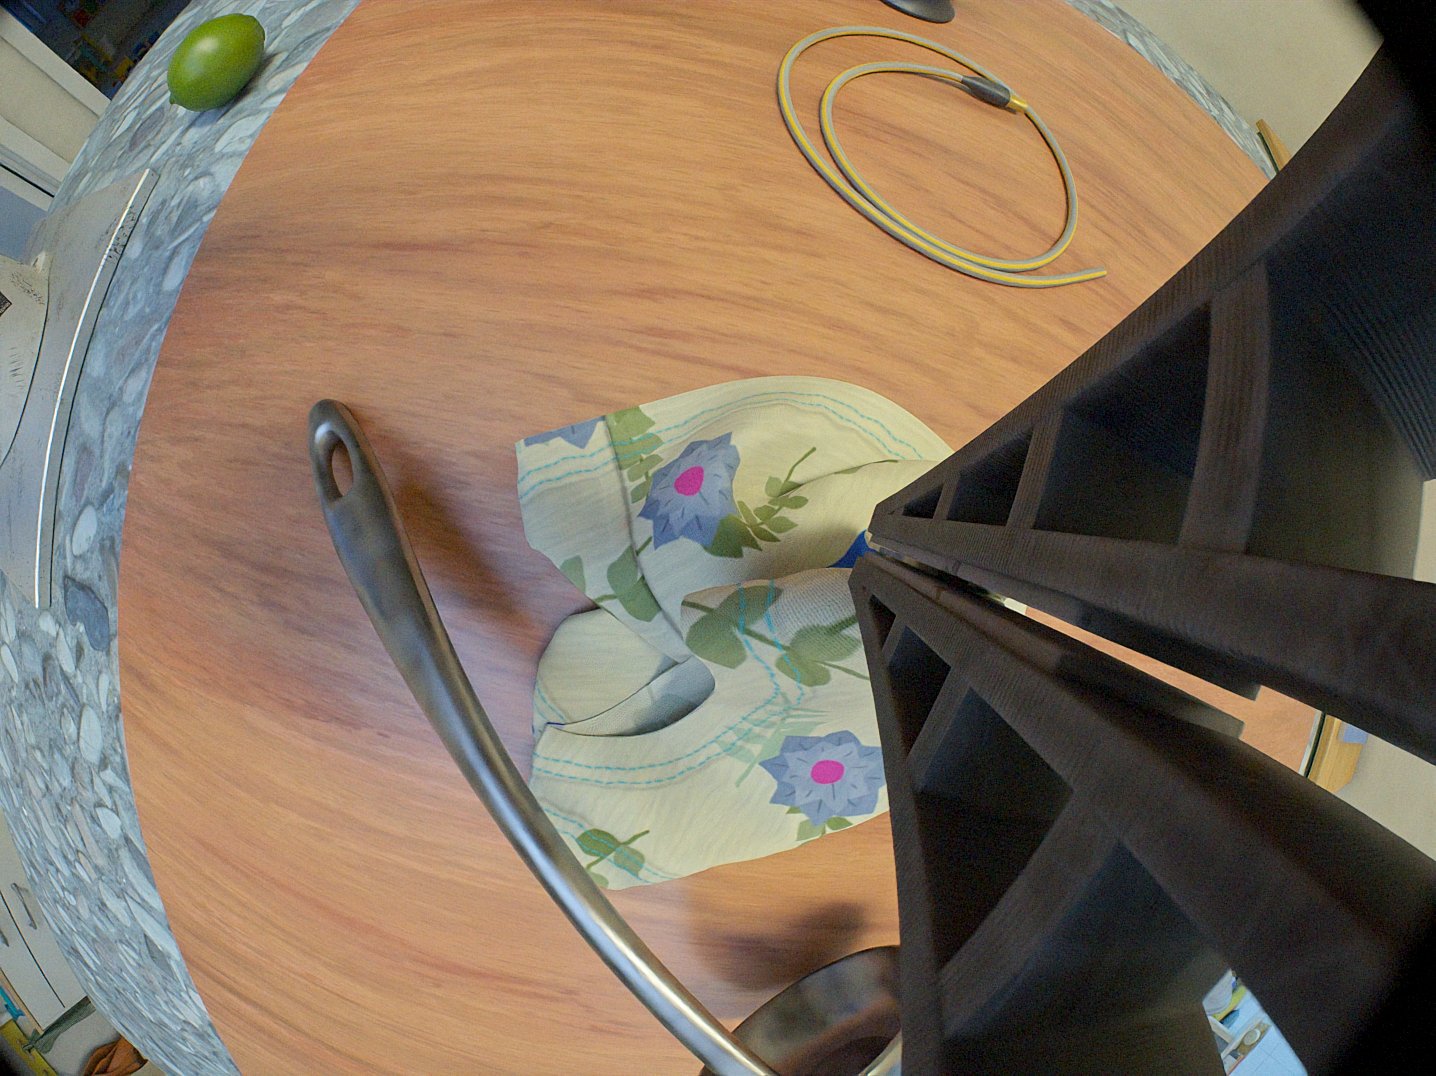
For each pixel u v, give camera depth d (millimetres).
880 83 161
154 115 150
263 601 147
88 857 135
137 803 139
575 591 151
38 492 130
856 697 79
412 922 145
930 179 160
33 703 137
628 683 143
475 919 146
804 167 158
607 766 145
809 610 67
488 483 151
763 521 131
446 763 148
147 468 145
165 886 137
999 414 158
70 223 133
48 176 295
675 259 155
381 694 148
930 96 162
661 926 149
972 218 160
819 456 149
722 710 113
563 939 147
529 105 155
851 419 149
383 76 153
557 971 147
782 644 71
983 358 158
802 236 157
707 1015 81
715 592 82
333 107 152
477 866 147
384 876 145
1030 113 161
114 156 148
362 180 152
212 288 148
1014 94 160
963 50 165
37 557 130
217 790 143
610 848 140
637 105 157
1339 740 227
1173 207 168
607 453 148
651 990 82
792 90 159
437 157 153
